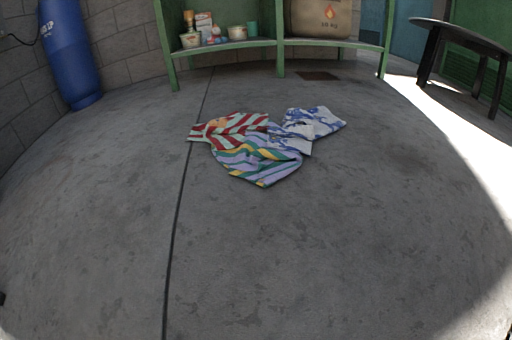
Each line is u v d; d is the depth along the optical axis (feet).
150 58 3.626
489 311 0.370
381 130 1.537
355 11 3.328
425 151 1.286
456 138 1.434
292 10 2.562
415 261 0.686
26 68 1.867
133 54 3.465
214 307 0.651
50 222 0.952
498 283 0.438
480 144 1.348
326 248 0.812
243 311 0.638
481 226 0.709
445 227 0.775
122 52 3.363
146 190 1.158
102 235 0.899
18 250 0.735
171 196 1.108
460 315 0.432
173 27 2.556
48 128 2.731
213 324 0.600
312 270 0.744
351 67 3.519
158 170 1.302
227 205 1.038
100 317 0.565
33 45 1.874
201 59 3.877
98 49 3.141
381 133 1.499
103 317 0.568
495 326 0.302
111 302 0.628
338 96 2.152
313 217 0.943
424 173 1.101
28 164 1.684
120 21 2.880
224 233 0.910
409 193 0.989
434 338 0.412
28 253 0.737
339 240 0.834
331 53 4.060
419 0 3.933
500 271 0.474
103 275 0.722
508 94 2.099
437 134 1.487
